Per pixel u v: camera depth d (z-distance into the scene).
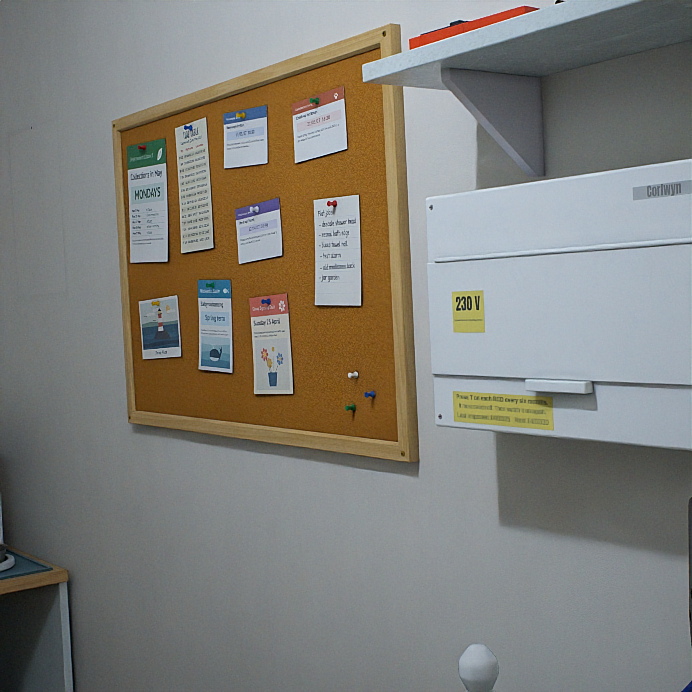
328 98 1.562
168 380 1.995
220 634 1.928
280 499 1.750
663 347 1.029
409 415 1.465
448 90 1.318
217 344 1.846
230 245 1.798
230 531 1.879
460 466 1.412
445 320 1.264
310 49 1.611
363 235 1.521
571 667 1.283
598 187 1.083
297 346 1.664
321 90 1.576
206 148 1.835
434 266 1.273
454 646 1.443
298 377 1.667
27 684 2.583
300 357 1.660
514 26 1.057
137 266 2.063
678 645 1.162
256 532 1.813
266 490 1.781
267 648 1.808
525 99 1.248
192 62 1.881
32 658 2.547
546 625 1.311
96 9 2.160
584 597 1.261
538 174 1.261
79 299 2.309
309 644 1.710
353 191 1.532
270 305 1.712
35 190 2.459
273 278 1.704
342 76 1.536
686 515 1.144
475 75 1.203
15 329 2.607
